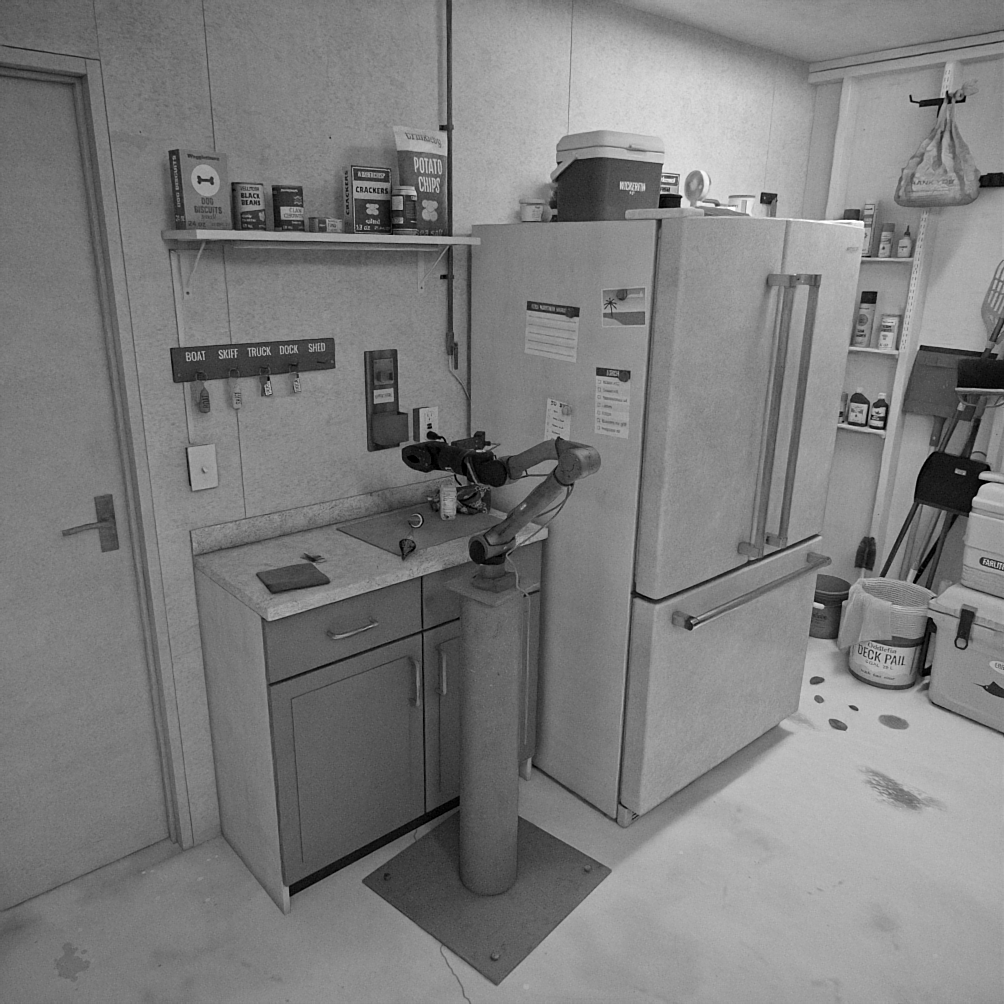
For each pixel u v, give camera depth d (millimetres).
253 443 2189
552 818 2499
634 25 2749
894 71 3257
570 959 2001
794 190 3620
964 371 3122
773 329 2232
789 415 2394
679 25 2892
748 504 2361
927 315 3384
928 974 1972
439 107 2325
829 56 3353
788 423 2401
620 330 2084
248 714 2043
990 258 3171
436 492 2631
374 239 2040
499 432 2524
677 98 2975
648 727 2282
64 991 1897
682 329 1961
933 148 3039
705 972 1969
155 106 1838
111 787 2233
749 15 2796
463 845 2178
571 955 2012
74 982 1920
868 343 3535
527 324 2339
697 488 2161
